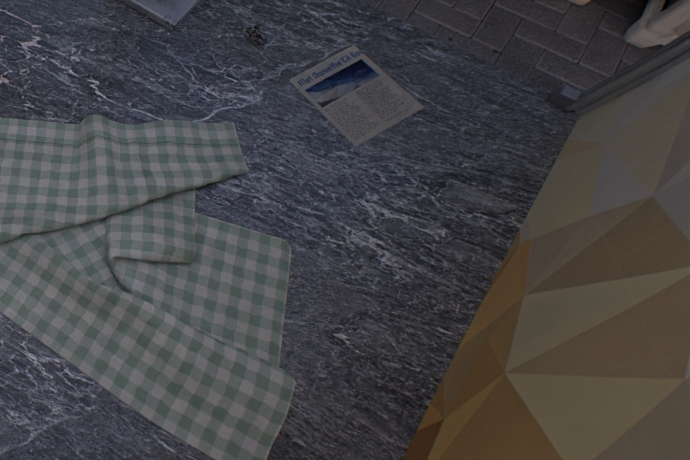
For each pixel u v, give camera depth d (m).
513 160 0.630
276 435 0.501
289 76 0.691
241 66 0.700
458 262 0.577
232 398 0.509
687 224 0.409
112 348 0.544
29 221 0.588
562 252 0.508
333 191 0.618
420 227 0.596
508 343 0.484
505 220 0.597
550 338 0.447
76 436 0.511
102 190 0.595
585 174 0.563
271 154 0.641
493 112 0.659
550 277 0.498
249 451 0.499
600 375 0.385
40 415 0.520
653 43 1.771
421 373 0.529
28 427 0.515
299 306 0.560
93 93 0.686
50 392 0.529
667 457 0.309
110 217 0.600
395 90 0.677
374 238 0.591
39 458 0.503
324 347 0.541
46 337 0.550
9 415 0.520
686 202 0.425
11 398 0.527
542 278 0.506
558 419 0.389
